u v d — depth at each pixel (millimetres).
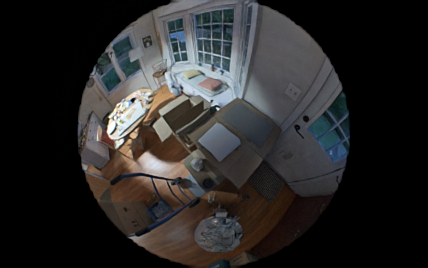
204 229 561
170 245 690
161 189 1247
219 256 612
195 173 853
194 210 1108
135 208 783
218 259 565
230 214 799
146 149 1597
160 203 1030
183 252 632
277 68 536
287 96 620
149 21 852
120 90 1674
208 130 794
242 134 801
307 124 574
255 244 703
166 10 557
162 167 1440
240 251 652
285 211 964
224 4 479
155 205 1057
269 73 622
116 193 1036
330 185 427
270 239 633
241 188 1277
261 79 723
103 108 1455
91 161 860
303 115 578
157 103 2238
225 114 910
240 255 568
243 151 725
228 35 3611
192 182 1332
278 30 293
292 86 526
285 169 1129
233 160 692
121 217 431
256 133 803
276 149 1099
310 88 399
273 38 373
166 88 2574
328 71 201
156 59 1915
